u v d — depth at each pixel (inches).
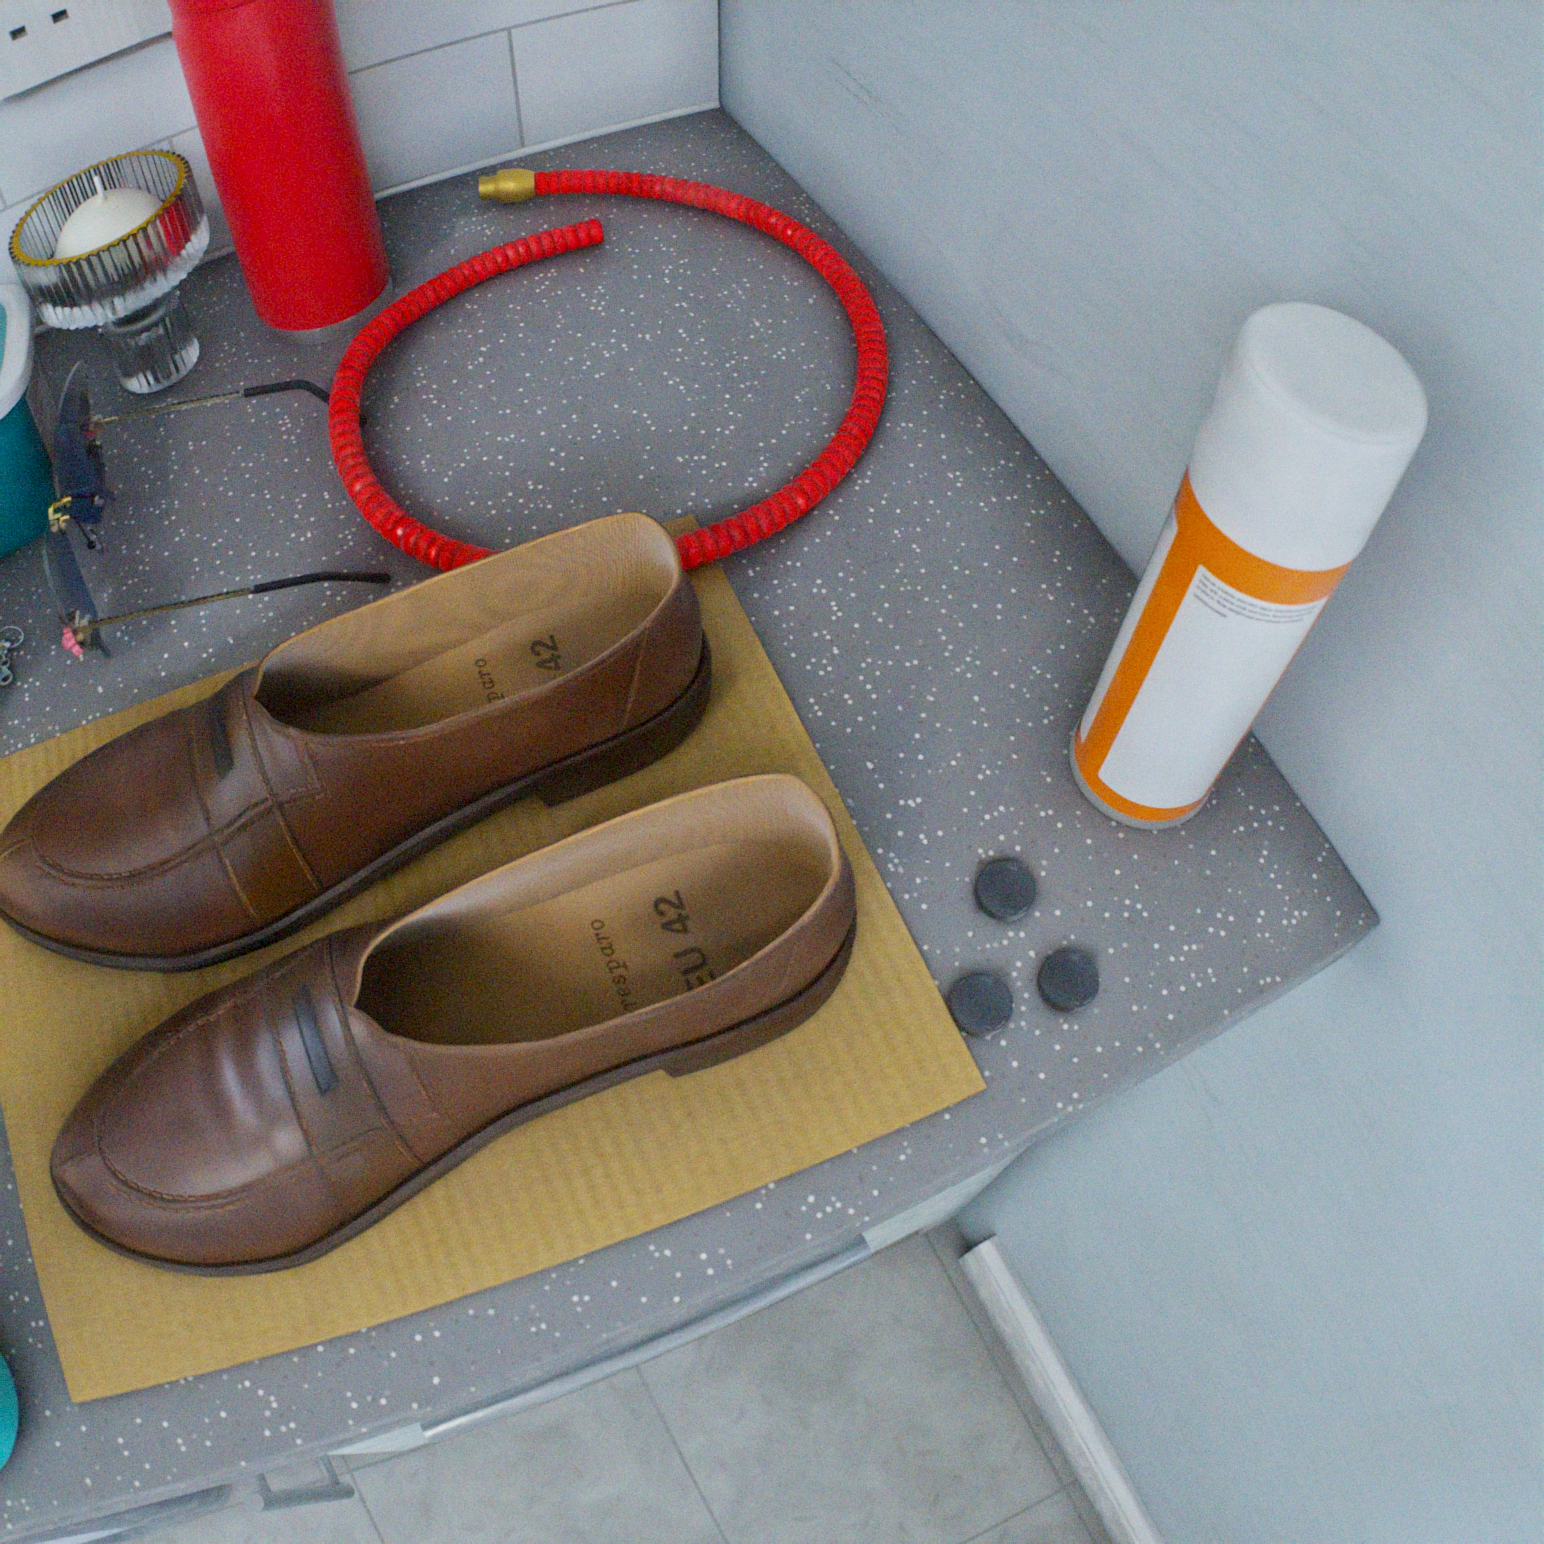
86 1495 12.59
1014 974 16.79
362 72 23.01
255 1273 14.19
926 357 23.02
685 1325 18.18
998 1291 43.98
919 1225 41.68
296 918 16.53
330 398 21.08
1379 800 16.40
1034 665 19.39
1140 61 14.52
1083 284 18.34
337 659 16.99
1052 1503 42.47
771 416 22.10
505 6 23.17
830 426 21.99
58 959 16.48
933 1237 48.50
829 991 16.03
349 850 16.31
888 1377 45.51
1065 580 20.28
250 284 22.18
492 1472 43.16
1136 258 16.81
